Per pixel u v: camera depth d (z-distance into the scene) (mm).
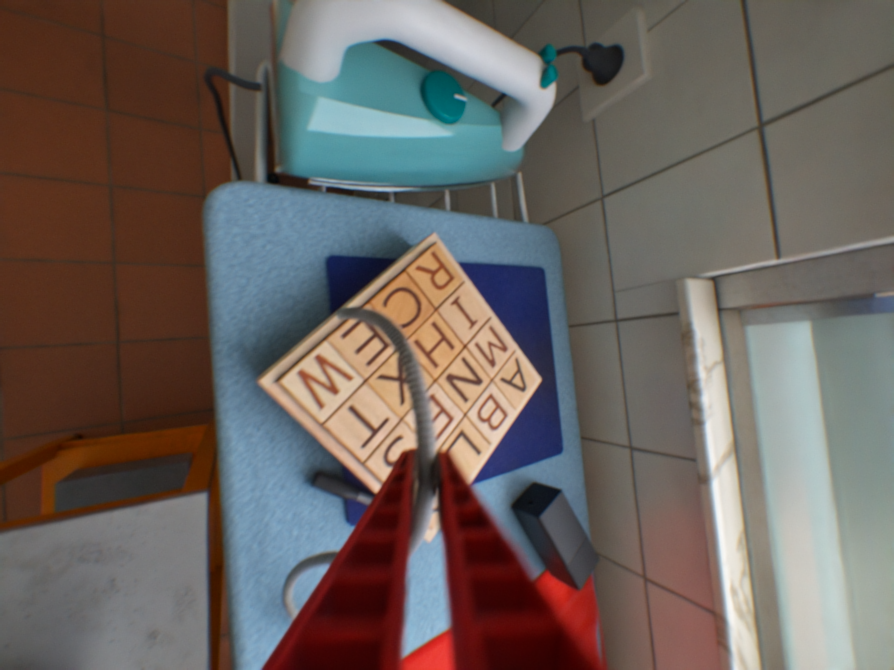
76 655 326
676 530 380
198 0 1030
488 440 303
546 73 262
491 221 388
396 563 64
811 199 279
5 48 814
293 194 281
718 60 325
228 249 254
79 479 645
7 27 819
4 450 763
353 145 271
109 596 341
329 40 212
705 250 343
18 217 803
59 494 630
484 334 310
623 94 397
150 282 918
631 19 380
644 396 402
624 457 427
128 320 889
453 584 65
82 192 864
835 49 263
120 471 681
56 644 320
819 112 272
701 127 339
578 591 408
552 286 430
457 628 57
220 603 705
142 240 917
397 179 326
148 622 354
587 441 470
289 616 241
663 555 393
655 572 402
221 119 340
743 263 318
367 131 265
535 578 61
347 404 243
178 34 997
